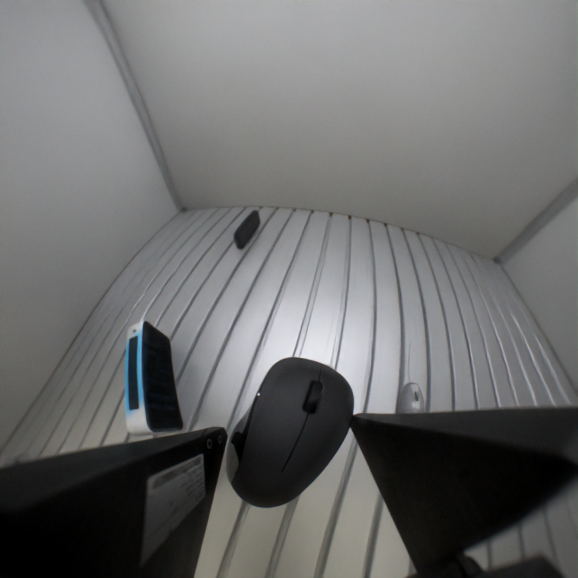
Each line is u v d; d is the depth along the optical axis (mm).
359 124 242
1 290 112
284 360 98
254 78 200
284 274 328
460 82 107
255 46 147
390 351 223
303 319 271
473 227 293
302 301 290
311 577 58
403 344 230
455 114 146
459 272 306
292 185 425
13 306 131
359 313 267
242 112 271
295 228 417
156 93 222
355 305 277
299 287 307
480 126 138
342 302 296
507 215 217
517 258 246
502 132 124
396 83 150
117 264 382
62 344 227
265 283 318
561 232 135
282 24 114
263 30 124
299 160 359
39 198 143
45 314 189
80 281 270
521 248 232
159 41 130
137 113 251
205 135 331
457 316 236
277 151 351
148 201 431
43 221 161
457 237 342
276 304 304
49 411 147
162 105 250
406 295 278
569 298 123
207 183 472
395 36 96
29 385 148
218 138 338
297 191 437
